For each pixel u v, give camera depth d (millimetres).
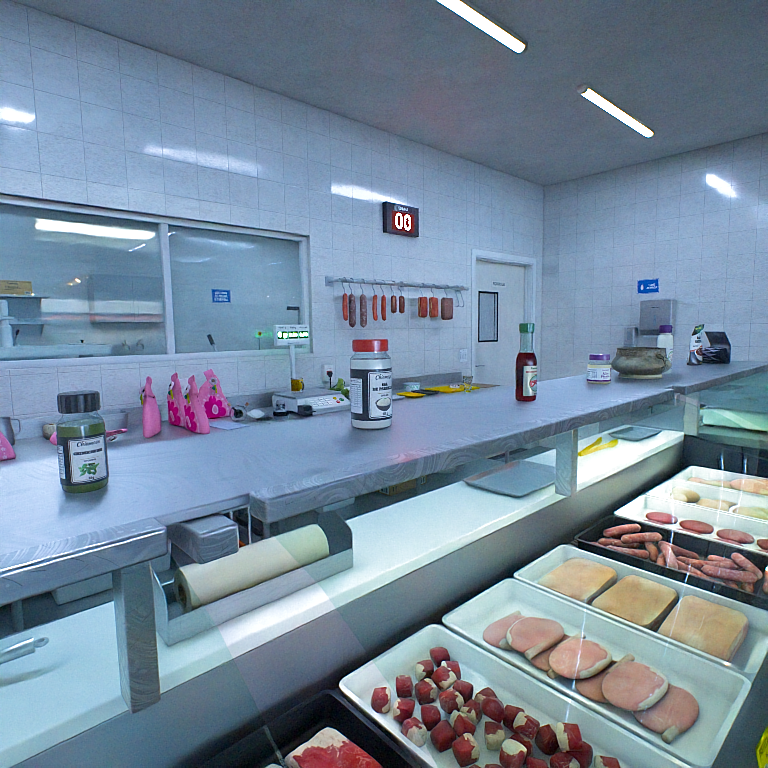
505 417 918
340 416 954
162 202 2861
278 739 850
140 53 2732
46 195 2488
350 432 806
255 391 3343
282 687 911
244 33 2633
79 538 396
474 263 4826
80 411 514
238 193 3167
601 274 5199
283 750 851
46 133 2472
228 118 3090
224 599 892
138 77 2733
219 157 3069
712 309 4490
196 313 7292
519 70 3056
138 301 6452
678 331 4708
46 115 2466
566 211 5424
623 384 1400
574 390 1286
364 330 3954
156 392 2911
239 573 935
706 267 4497
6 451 2055
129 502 490
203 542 445
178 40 2688
